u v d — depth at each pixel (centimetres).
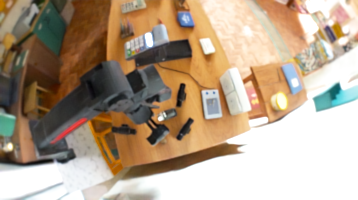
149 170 55.7
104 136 128.7
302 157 20.8
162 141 48.6
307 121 43.2
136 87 23.3
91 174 44.1
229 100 54.6
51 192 54.1
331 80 102.0
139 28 63.8
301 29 262.5
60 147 20.6
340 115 22.9
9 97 49.6
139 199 27.3
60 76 137.8
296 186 13.2
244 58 180.7
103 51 156.0
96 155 47.2
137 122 30.7
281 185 16.3
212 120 55.2
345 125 15.6
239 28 198.9
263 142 48.7
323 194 6.4
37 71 87.2
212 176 34.6
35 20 72.1
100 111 19.8
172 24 66.9
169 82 57.5
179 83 57.9
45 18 91.9
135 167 64.9
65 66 142.8
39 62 87.6
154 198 27.4
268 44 200.6
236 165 36.9
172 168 53.0
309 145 23.6
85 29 163.0
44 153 15.0
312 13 333.9
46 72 101.3
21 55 60.8
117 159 124.0
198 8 73.8
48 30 105.9
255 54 186.9
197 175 38.7
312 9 318.8
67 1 139.6
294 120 57.5
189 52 59.5
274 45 203.7
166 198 26.7
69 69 142.7
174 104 55.1
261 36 203.5
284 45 211.5
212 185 28.8
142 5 66.2
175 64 60.2
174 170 49.6
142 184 38.7
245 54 183.3
